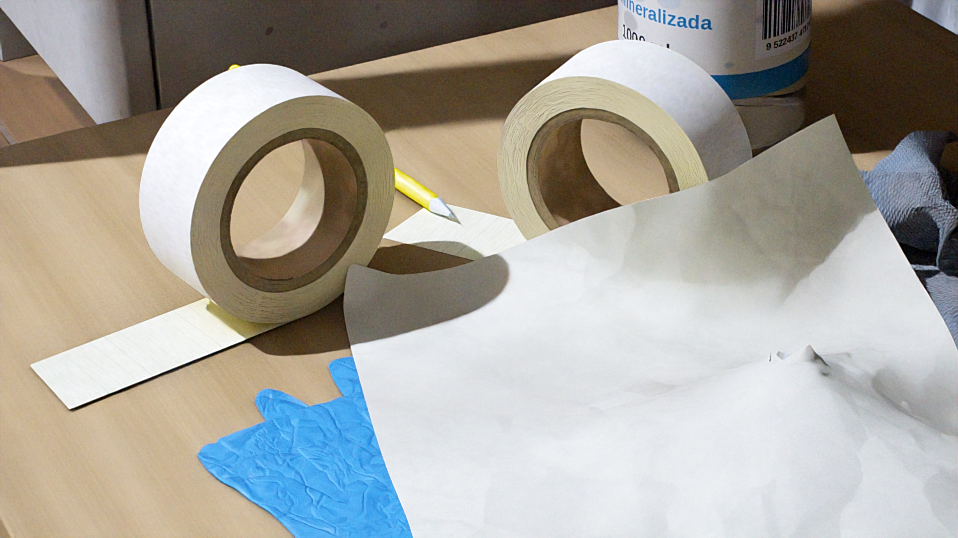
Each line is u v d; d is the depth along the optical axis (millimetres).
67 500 781
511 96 1055
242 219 957
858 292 858
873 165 981
